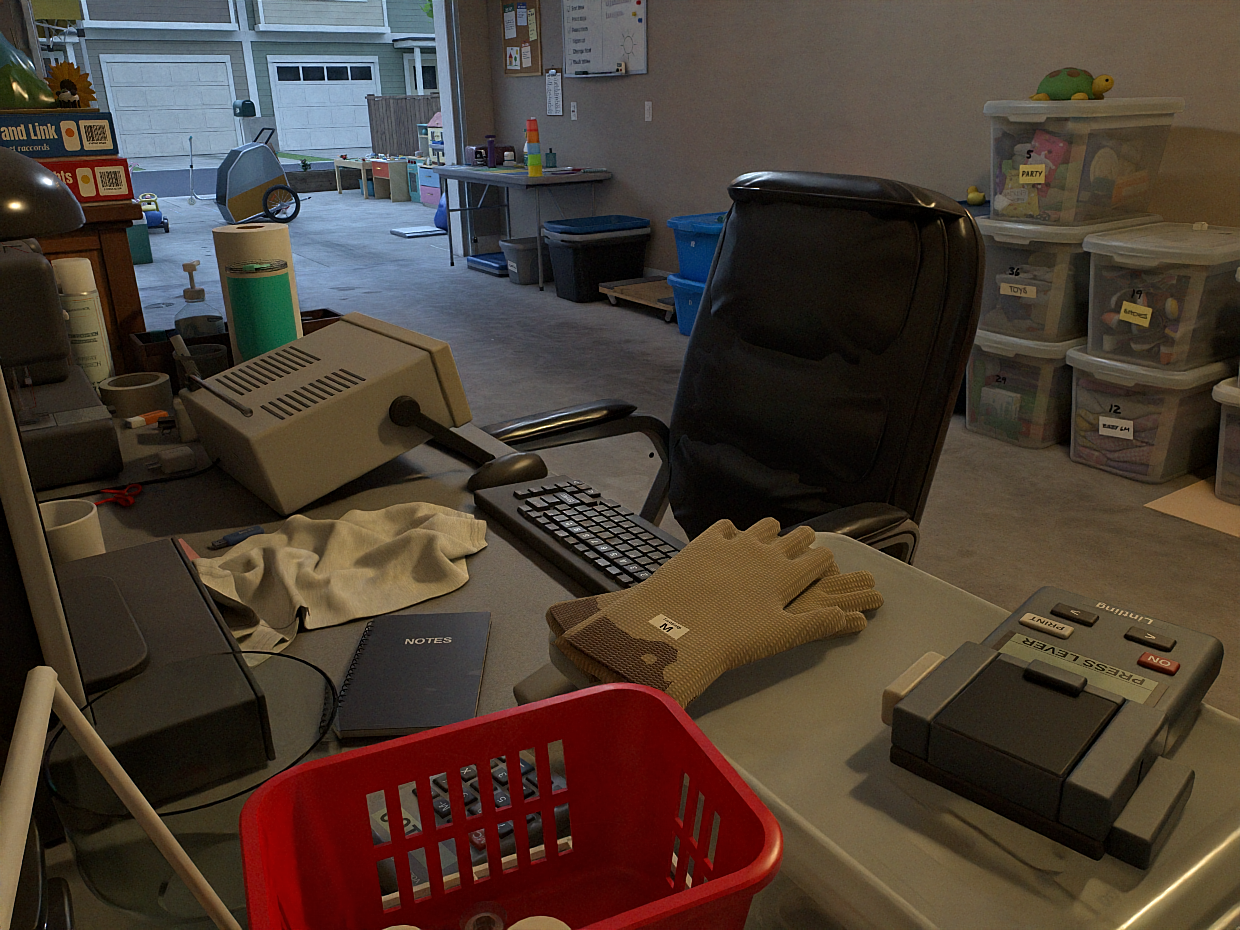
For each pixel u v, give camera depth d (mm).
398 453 1245
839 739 707
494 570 1039
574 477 3311
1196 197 3486
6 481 547
